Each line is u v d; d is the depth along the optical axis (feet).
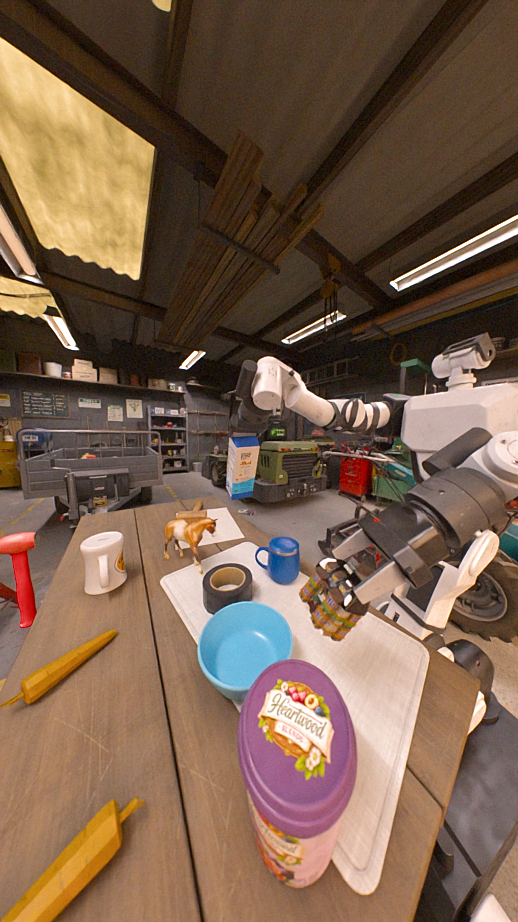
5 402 12.952
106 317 12.814
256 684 0.716
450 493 0.816
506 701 2.851
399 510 0.954
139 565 1.920
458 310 7.899
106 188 5.876
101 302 9.392
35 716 0.857
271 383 1.491
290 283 9.749
